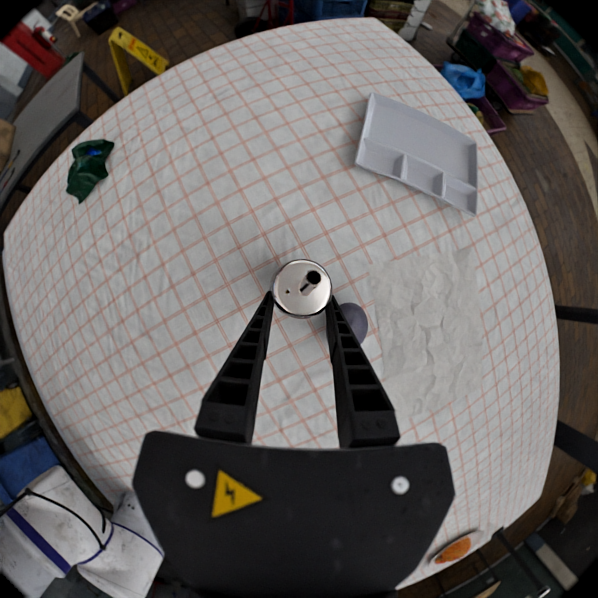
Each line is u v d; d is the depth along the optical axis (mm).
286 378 379
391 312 371
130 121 342
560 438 476
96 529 215
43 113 367
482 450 396
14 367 1258
